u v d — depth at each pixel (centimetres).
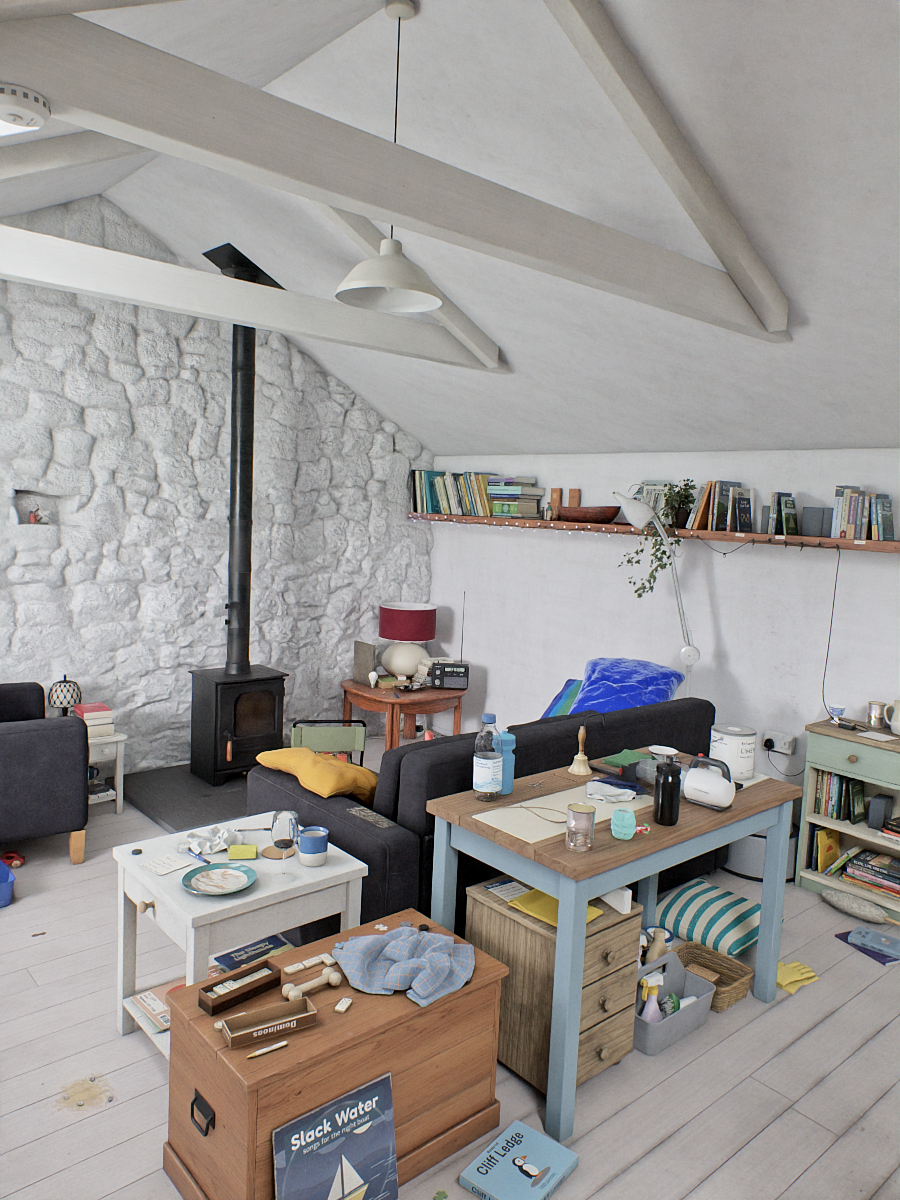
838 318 321.6
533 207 243.2
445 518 578.8
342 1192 195.3
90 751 428.2
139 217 461.5
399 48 283.3
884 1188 219.4
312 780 305.3
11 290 437.4
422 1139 216.3
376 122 320.2
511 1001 250.8
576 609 527.4
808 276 307.3
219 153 182.5
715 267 321.5
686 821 254.7
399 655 580.7
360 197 206.0
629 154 286.8
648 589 452.2
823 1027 286.6
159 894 235.2
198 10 214.4
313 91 318.1
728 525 423.4
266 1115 184.2
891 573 388.4
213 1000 200.8
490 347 435.5
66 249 308.2
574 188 311.6
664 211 304.8
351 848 281.4
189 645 513.5
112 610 482.7
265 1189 186.3
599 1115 239.6
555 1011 227.5
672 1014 268.7
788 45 230.7
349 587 586.0
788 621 425.6
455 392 509.8
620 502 440.8
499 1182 210.7
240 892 235.3
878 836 369.1
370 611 601.3
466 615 603.1
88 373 460.5
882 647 392.6
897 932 355.8
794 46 230.4
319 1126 192.4
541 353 428.9
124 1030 264.7
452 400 522.0
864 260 290.3
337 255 418.1
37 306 442.1
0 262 295.2
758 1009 294.9
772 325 325.5
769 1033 281.6
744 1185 217.7
